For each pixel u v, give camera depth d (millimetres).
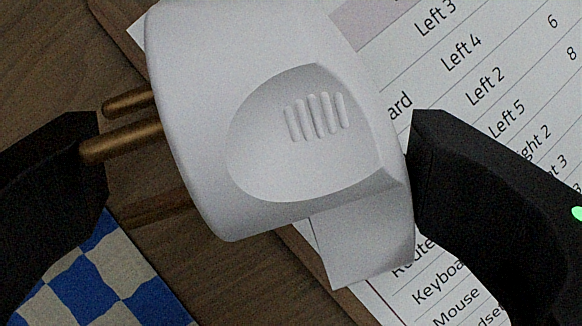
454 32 182
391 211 116
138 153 183
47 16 172
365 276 121
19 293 88
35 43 173
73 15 173
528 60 186
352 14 178
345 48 99
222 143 89
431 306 198
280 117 96
